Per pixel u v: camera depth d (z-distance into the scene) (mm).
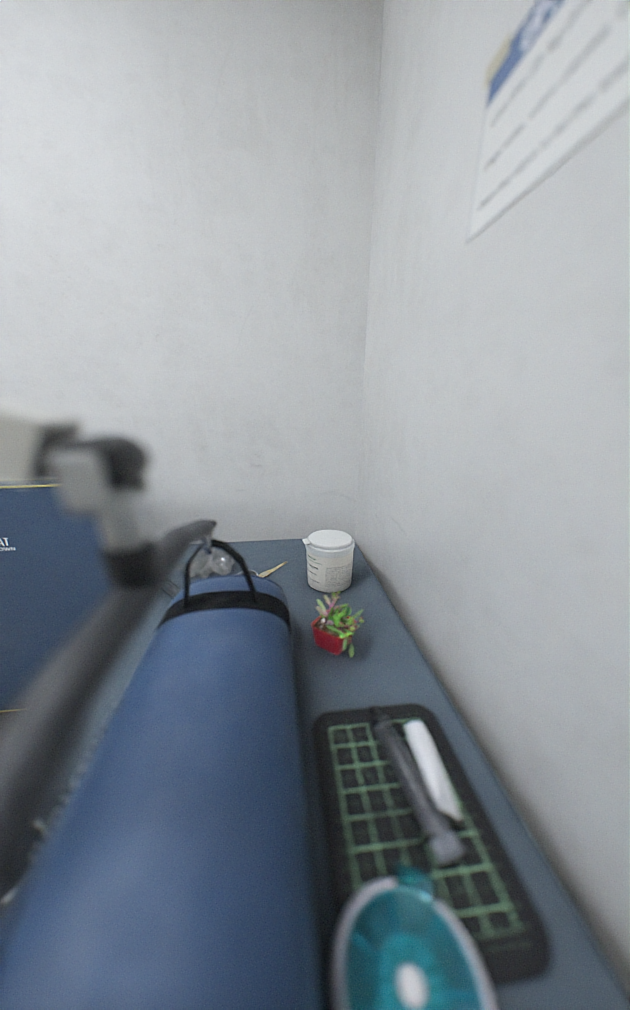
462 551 503
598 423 280
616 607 274
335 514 1179
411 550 702
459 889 288
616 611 274
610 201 259
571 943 260
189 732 303
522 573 380
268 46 680
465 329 461
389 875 297
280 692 373
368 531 1038
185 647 412
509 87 352
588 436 290
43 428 165
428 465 599
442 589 575
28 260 788
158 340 888
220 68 686
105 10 638
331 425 1038
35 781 113
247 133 732
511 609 402
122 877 210
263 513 1147
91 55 661
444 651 581
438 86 491
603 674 289
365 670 530
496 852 311
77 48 655
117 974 174
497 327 396
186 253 813
